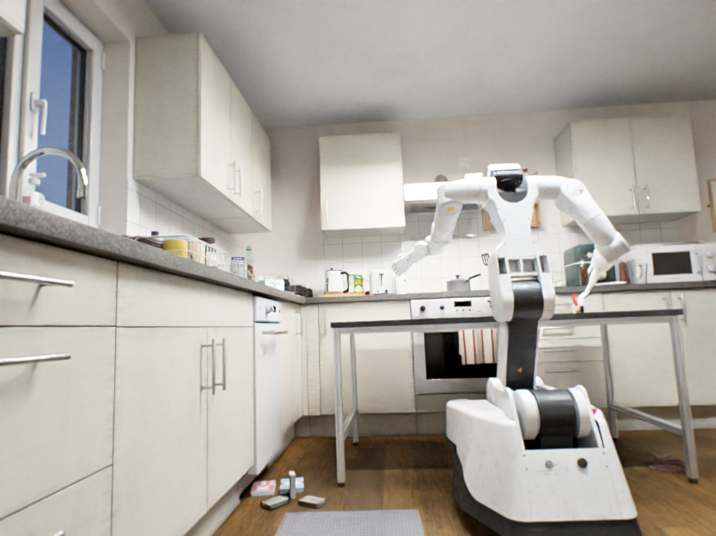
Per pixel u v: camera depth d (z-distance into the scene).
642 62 3.037
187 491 1.292
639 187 3.233
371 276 3.259
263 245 3.698
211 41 2.645
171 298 1.249
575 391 1.504
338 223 3.341
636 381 2.856
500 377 1.857
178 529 1.229
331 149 3.408
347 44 2.722
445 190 1.864
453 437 1.810
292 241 3.687
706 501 1.741
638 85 3.336
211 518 1.611
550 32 2.683
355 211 3.343
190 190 2.307
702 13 2.566
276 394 2.281
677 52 2.937
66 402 0.829
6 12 1.034
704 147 3.565
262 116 3.593
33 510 0.743
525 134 3.666
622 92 3.430
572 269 3.267
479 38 2.713
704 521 1.573
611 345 2.890
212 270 1.444
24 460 0.729
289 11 2.421
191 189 2.291
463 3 2.412
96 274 0.931
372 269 3.612
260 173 3.118
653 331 2.884
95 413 0.909
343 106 3.481
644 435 2.743
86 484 0.873
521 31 2.663
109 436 0.950
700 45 2.870
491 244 3.575
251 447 1.885
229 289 1.709
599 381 2.870
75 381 0.855
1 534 0.681
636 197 3.227
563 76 3.173
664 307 2.896
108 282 0.970
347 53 2.811
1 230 0.702
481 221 3.609
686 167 3.228
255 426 1.938
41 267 0.784
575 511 1.356
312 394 2.972
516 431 1.455
